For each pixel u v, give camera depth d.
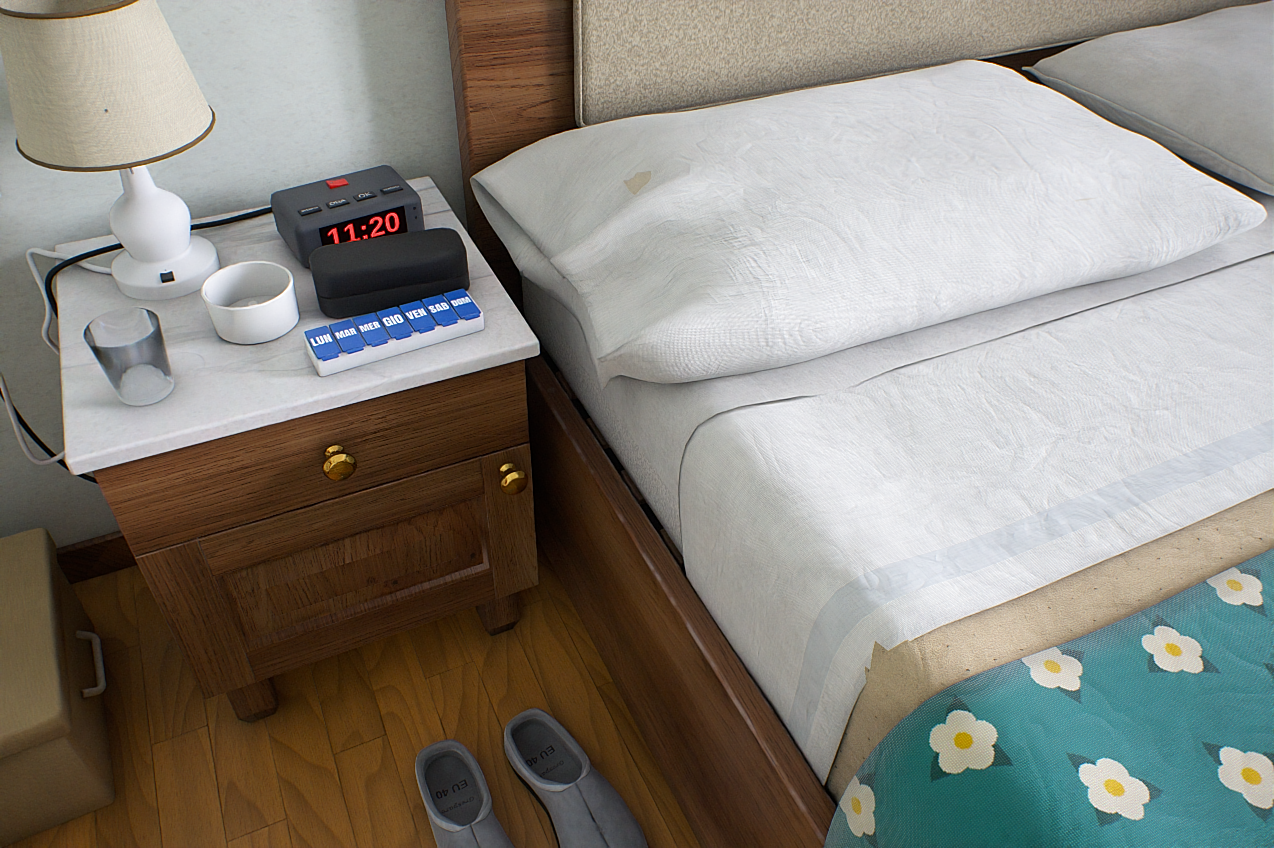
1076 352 0.988
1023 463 0.859
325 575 1.089
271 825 1.162
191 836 1.149
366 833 1.157
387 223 1.088
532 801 1.193
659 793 1.205
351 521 1.054
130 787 1.193
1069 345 0.998
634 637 1.116
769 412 0.894
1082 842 0.580
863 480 0.829
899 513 0.802
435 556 1.149
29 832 1.137
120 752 1.228
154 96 0.892
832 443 0.868
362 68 1.156
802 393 0.936
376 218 1.076
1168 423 0.906
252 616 1.086
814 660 0.770
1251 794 0.622
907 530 0.786
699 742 1.001
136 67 0.873
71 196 1.103
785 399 0.923
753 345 0.912
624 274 1.011
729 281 0.926
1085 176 1.067
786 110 1.115
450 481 1.081
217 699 1.288
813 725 0.809
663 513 1.035
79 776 1.119
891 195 0.999
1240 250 1.167
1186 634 0.715
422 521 1.111
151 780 1.201
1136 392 0.938
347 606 1.147
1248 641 0.711
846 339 0.953
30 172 1.070
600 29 1.153
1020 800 0.603
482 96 1.166
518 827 1.168
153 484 0.913
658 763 1.170
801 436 0.868
